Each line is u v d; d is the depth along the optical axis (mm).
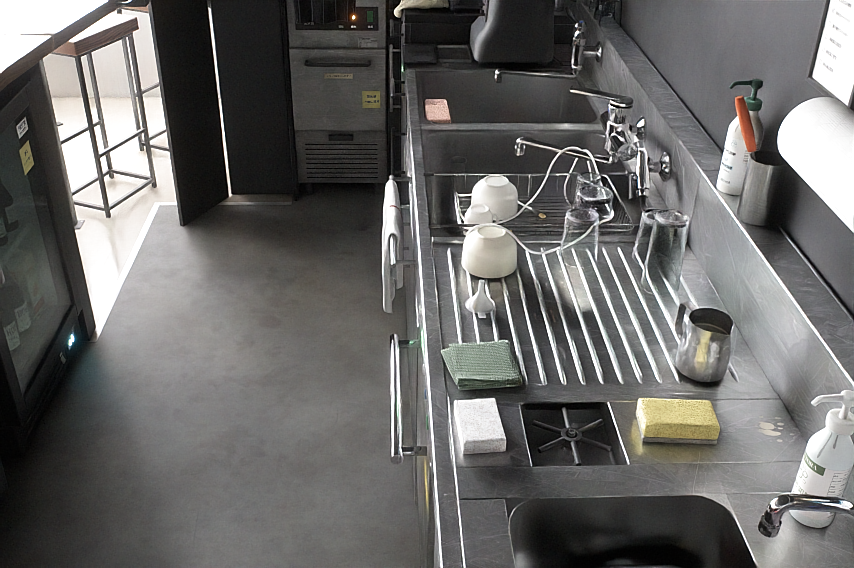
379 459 2409
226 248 3352
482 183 1895
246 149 3626
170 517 2219
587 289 1582
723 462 1214
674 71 2024
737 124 1521
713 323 1381
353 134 3574
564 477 1183
